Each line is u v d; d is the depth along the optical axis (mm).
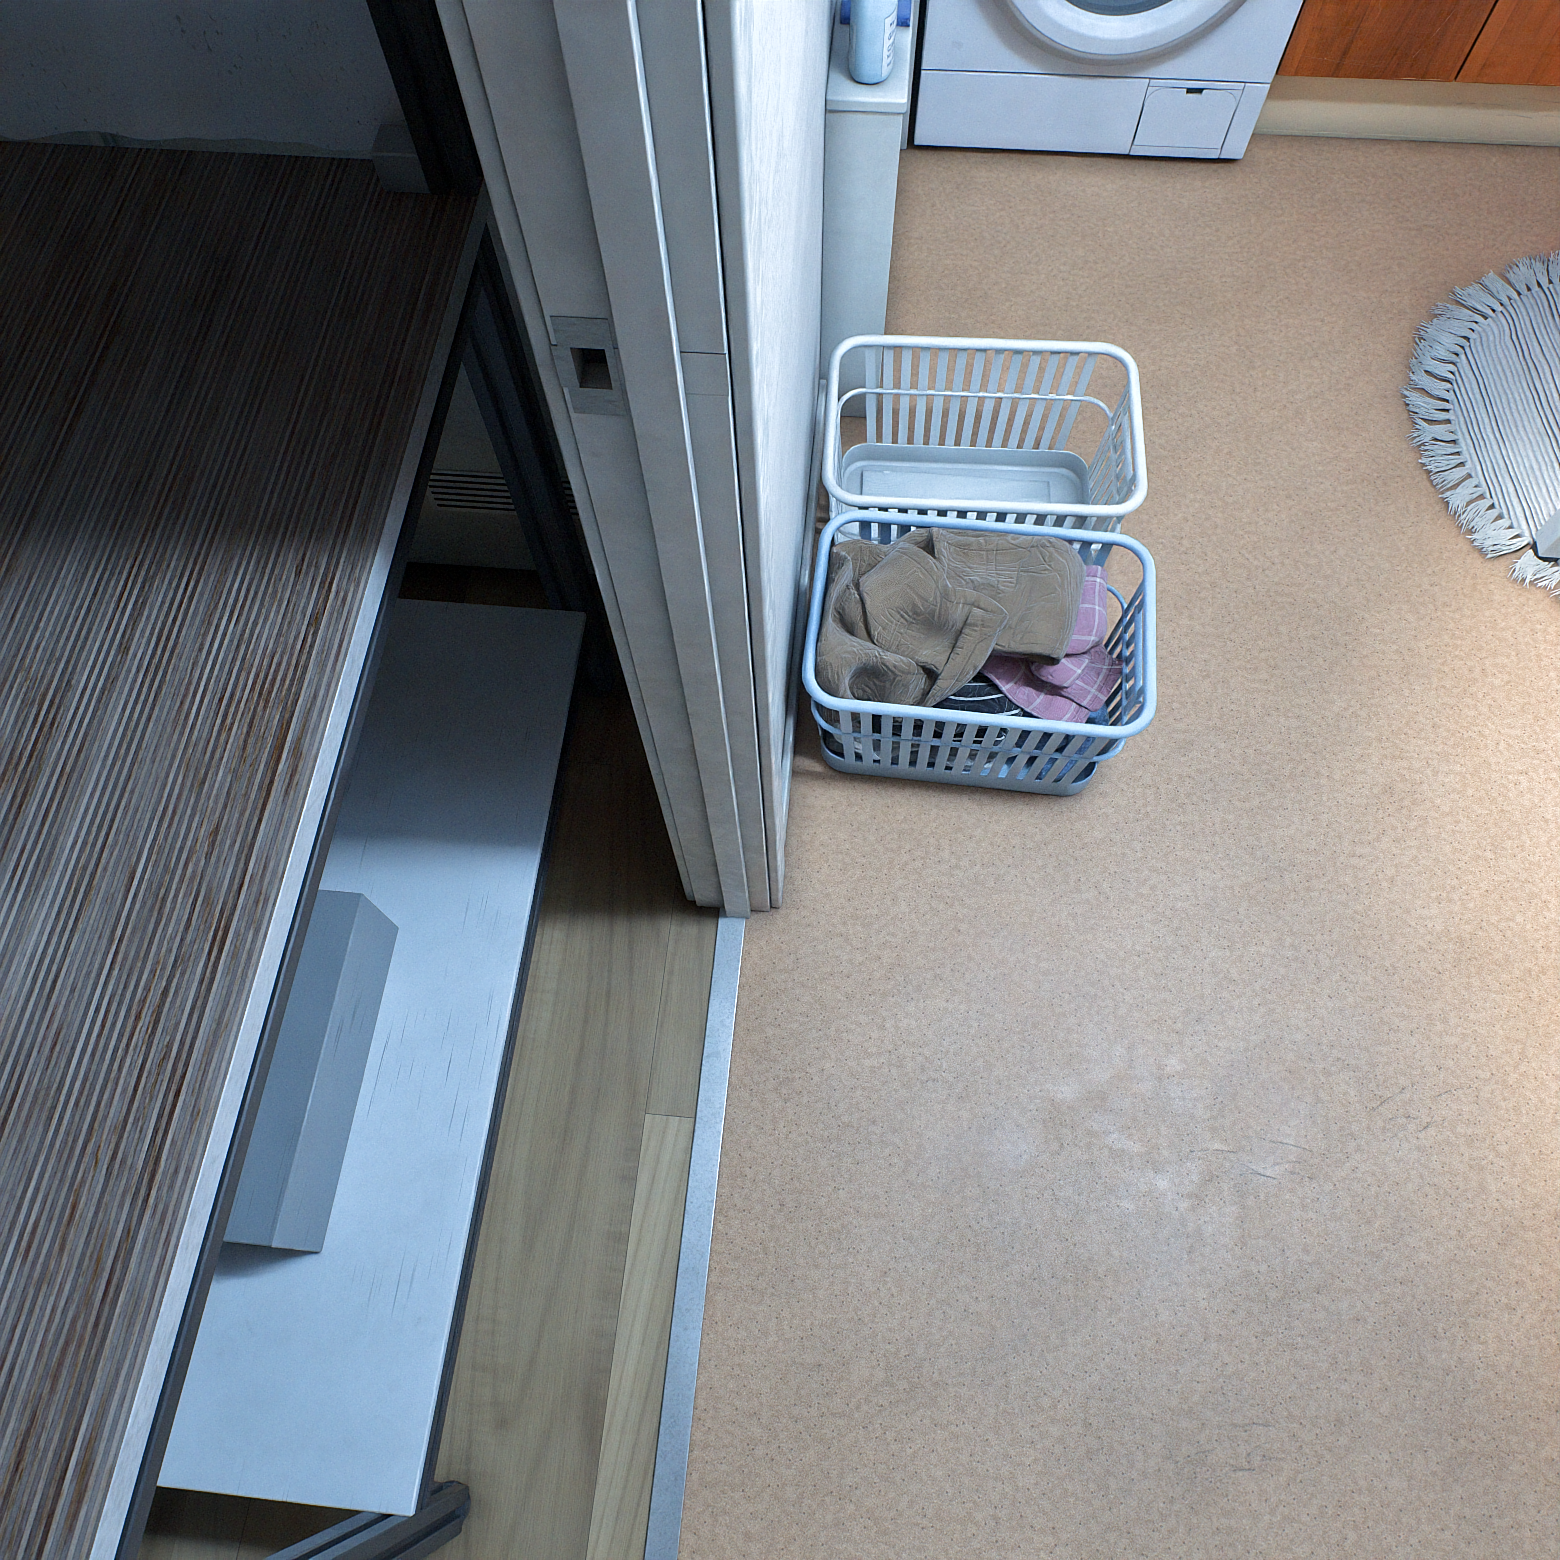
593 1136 1464
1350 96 2104
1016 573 1472
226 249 945
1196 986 1525
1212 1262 1389
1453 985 1519
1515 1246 1389
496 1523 1296
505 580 1810
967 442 1833
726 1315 1377
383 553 831
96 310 920
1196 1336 1357
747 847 1362
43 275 937
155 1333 618
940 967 1543
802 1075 1490
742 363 667
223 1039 680
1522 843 1597
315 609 801
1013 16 1893
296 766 752
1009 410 1926
